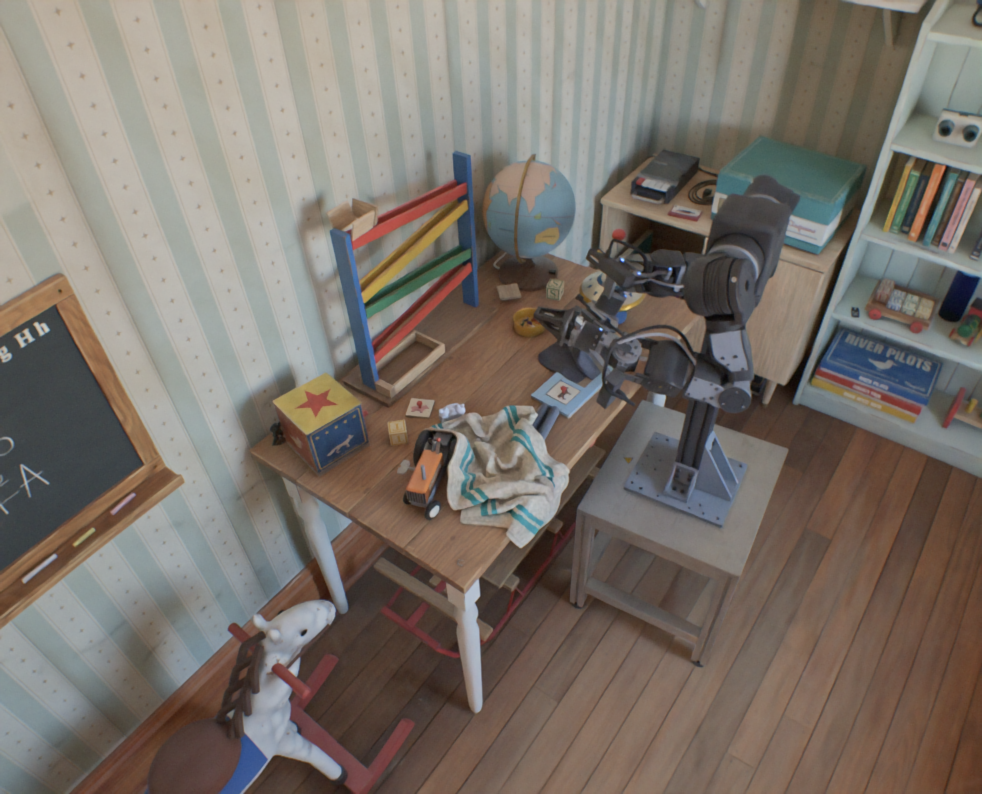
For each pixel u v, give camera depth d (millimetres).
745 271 1241
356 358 1839
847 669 1971
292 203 1468
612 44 2239
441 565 1401
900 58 2092
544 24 1912
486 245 2121
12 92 974
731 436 1961
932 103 2069
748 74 2399
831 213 2107
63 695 1499
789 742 1843
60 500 1296
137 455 1396
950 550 2217
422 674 2018
